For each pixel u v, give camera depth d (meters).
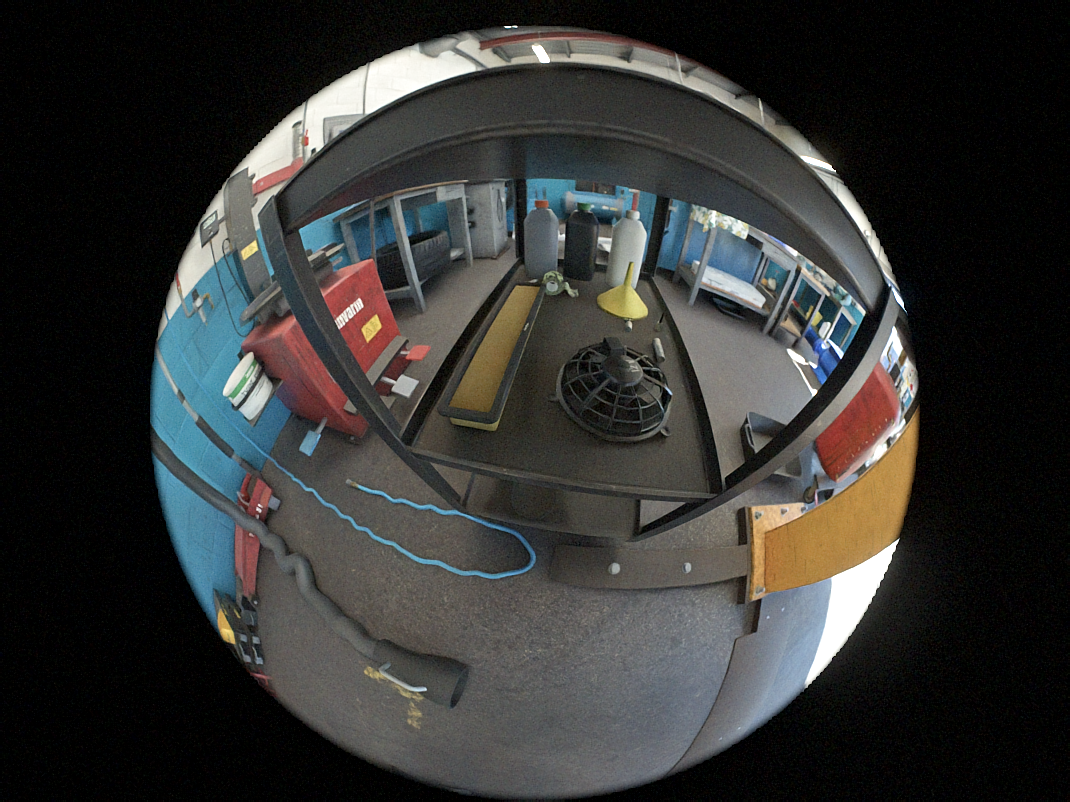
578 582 0.563
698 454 0.325
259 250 0.352
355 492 0.737
